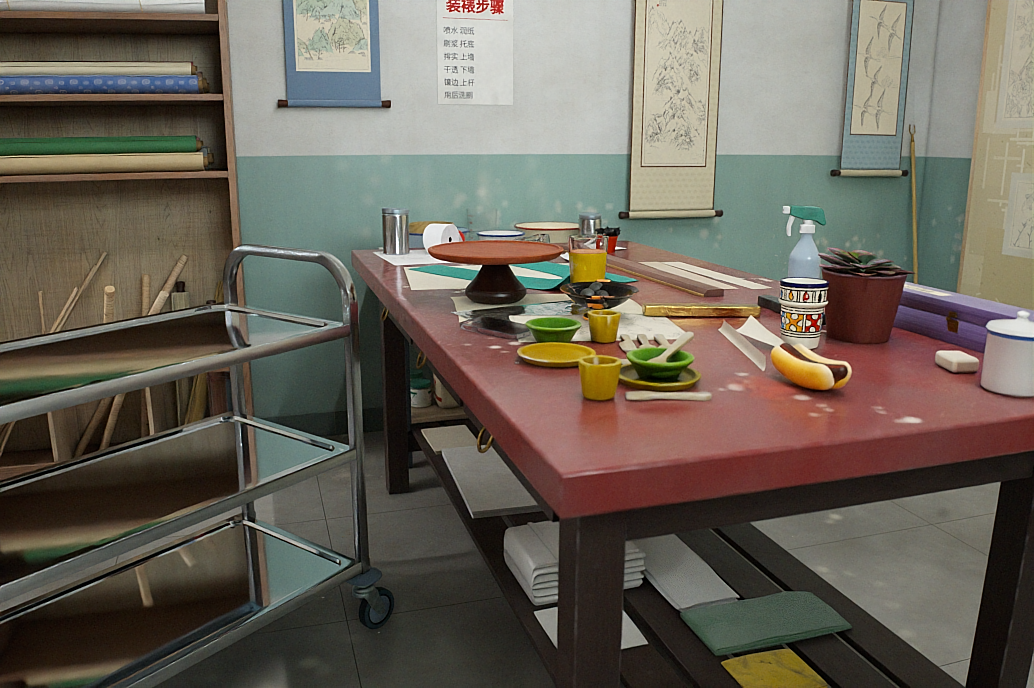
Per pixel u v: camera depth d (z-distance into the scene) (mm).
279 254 1897
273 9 2938
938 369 1318
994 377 1185
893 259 3972
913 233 3865
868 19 3571
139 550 2393
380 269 2338
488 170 3299
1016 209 3363
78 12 2423
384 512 2661
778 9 3504
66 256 2898
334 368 3300
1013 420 1086
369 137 3138
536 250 1838
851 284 1457
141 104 2778
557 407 1129
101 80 2510
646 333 1563
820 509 1188
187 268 3028
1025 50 3255
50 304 2918
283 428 1990
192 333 1745
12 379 1401
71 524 1495
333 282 3222
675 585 1762
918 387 1220
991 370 1189
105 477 1710
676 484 949
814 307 1419
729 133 3569
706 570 1827
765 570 1874
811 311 1423
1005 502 1359
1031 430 1100
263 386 3234
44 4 2408
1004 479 1287
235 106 2976
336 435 3358
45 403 1285
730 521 1145
